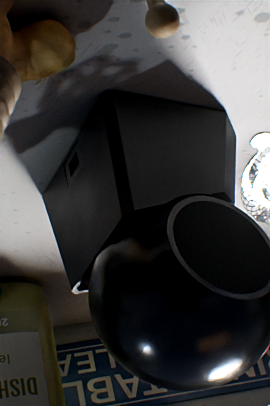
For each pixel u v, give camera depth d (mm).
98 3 452
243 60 504
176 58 493
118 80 497
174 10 322
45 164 540
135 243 463
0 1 412
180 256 453
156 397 656
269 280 470
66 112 508
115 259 467
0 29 417
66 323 689
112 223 473
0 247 596
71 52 445
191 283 447
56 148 530
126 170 475
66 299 662
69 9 451
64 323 688
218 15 474
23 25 453
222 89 519
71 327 690
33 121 509
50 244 604
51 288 646
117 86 500
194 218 475
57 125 515
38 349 592
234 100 529
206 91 518
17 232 587
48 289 647
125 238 470
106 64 486
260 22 484
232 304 450
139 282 454
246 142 561
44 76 447
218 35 485
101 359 673
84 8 453
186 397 656
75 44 450
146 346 457
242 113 539
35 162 536
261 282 466
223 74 510
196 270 452
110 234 474
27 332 598
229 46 493
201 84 513
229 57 500
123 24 466
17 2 441
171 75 502
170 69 498
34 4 444
